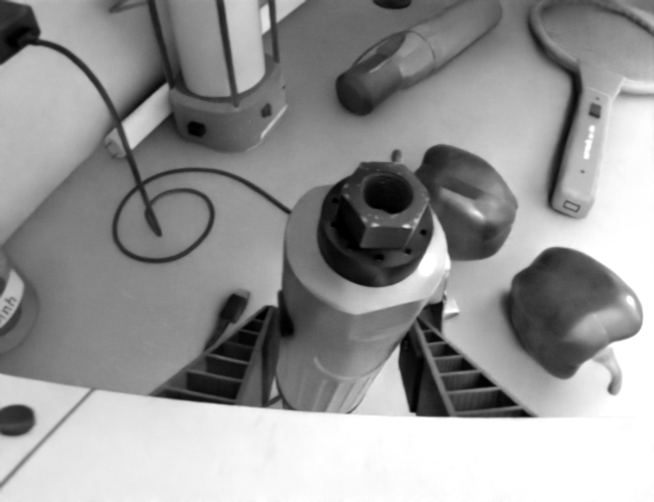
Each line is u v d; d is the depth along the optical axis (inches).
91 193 17.33
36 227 16.50
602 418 2.93
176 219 16.63
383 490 2.27
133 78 18.84
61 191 17.42
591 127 17.65
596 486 2.28
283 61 21.53
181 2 13.78
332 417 2.89
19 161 15.52
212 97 16.67
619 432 2.76
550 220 16.67
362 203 4.28
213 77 16.00
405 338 6.31
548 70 21.61
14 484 1.97
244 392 4.34
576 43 23.15
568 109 20.05
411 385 5.63
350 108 18.91
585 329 11.63
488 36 23.02
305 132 18.91
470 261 15.73
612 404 13.04
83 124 17.55
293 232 4.96
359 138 18.74
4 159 14.89
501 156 18.32
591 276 12.09
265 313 6.46
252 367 4.83
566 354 12.09
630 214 16.89
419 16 23.88
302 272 4.77
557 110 19.98
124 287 15.17
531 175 17.82
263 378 5.49
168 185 17.48
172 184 17.50
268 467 2.39
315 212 5.10
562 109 20.03
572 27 24.07
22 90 14.39
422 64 19.23
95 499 2.00
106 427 2.55
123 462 2.28
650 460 2.46
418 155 18.27
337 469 2.42
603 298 11.72
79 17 15.09
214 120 16.89
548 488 2.28
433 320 7.63
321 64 21.38
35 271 15.47
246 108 16.69
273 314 6.35
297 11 24.06
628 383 13.37
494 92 20.48
